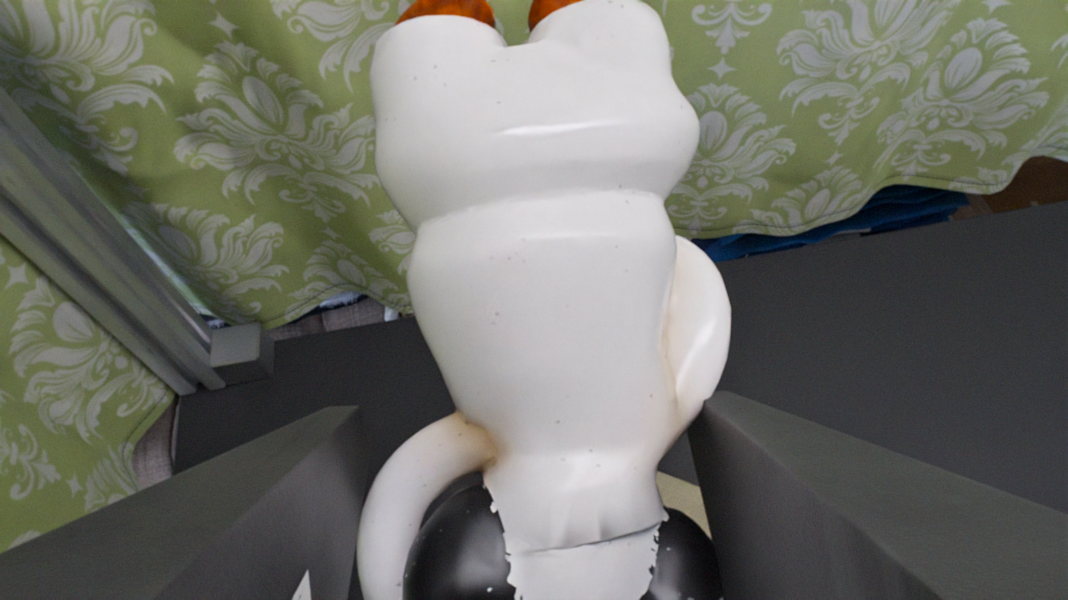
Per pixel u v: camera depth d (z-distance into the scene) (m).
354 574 0.410
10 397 0.360
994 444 0.420
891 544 0.058
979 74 0.437
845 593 0.064
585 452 0.105
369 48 0.342
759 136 0.432
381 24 0.338
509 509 0.106
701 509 0.401
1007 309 0.464
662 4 0.355
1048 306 0.463
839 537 0.065
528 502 0.104
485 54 0.105
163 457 0.827
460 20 0.104
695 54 0.383
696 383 0.113
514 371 0.101
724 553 0.105
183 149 0.370
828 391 0.445
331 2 0.314
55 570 0.059
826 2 0.359
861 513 0.065
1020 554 0.055
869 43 0.378
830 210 0.497
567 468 0.104
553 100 0.097
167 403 0.473
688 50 0.381
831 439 0.089
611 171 0.099
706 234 0.506
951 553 0.056
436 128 0.099
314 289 0.494
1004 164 0.487
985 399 0.434
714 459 0.109
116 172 0.367
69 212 0.339
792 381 0.450
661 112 0.101
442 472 0.113
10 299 0.355
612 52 0.103
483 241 0.098
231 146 0.383
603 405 0.104
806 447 0.086
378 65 0.107
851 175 0.472
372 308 0.906
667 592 0.105
